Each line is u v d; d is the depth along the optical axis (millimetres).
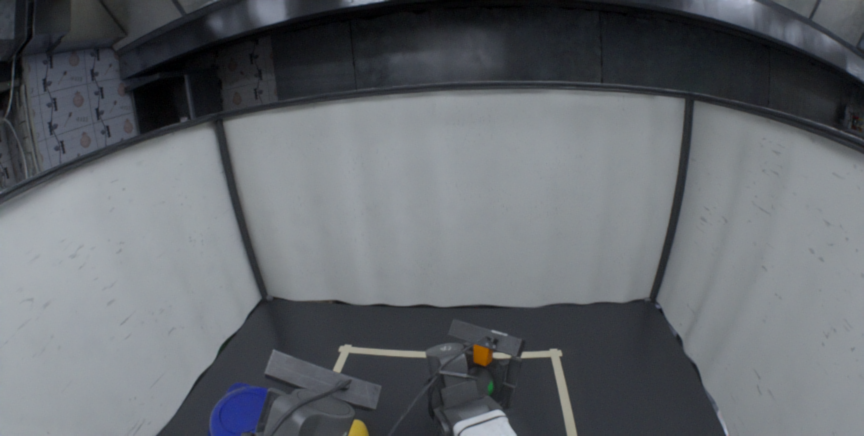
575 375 770
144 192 674
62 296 423
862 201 205
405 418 711
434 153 910
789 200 396
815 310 306
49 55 1011
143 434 552
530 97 813
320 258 1113
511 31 1856
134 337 601
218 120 919
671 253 906
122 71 1597
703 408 561
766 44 1429
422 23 1912
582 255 973
